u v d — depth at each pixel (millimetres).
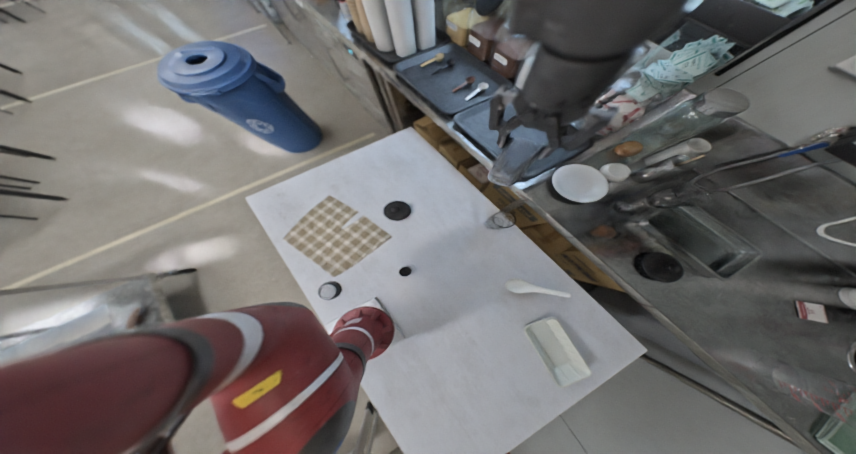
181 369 122
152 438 110
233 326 175
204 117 1797
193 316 1274
